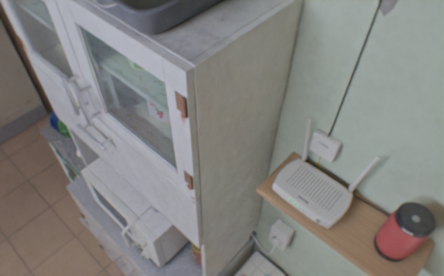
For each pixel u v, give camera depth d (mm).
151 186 1024
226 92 667
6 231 2442
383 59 662
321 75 785
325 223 835
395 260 786
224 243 1217
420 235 689
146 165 944
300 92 860
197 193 820
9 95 2777
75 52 834
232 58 619
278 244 1286
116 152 1082
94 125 1083
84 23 703
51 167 2798
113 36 645
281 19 677
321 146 886
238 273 1505
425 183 757
